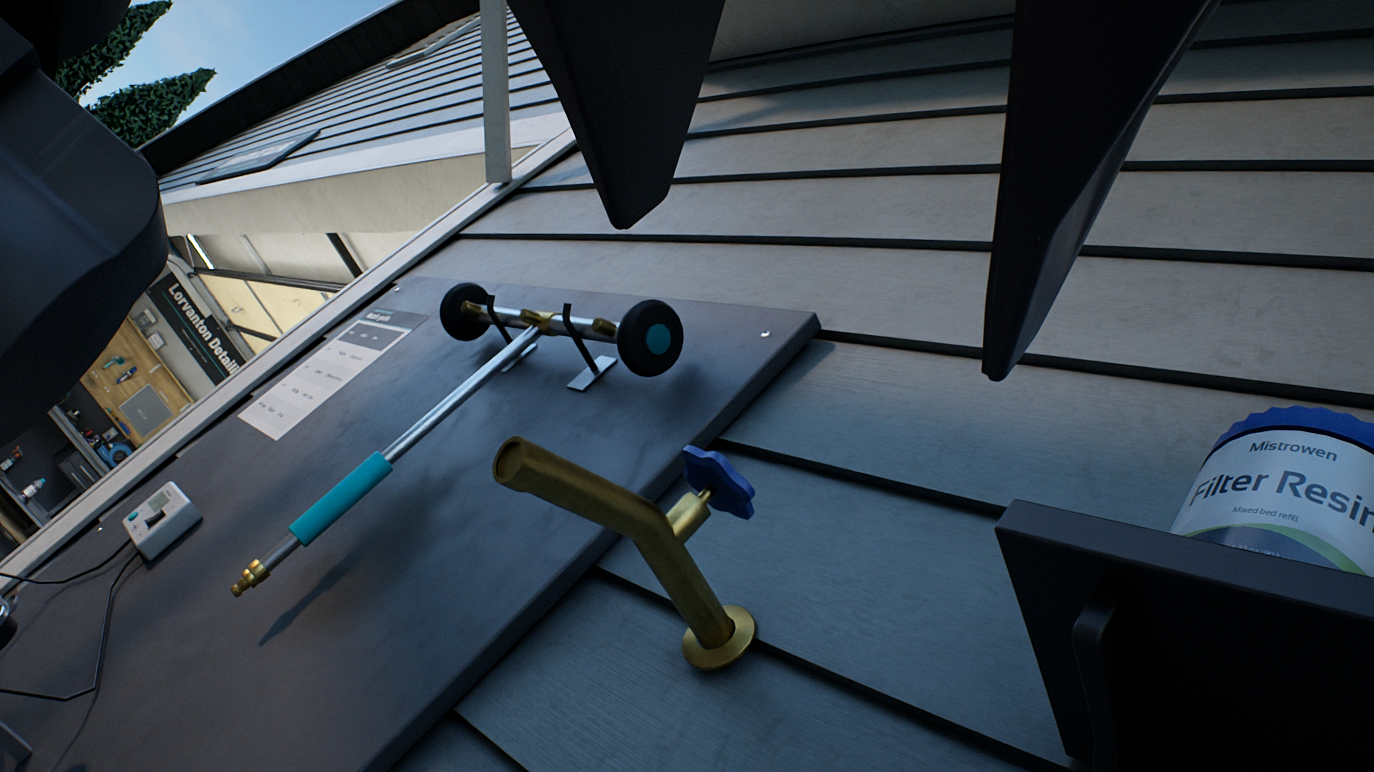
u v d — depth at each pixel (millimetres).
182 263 6371
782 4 1685
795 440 751
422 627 715
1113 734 342
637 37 150
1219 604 291
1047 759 437
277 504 1014
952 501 628
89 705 826
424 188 2403
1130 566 312
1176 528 365
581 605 706
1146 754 368
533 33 143
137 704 792
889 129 1227
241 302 5863
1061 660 379
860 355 825
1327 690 279
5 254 162
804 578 625
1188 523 356
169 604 929
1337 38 918
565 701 621
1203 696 327
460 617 706
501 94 1701
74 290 170
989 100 1149
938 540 606
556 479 497
